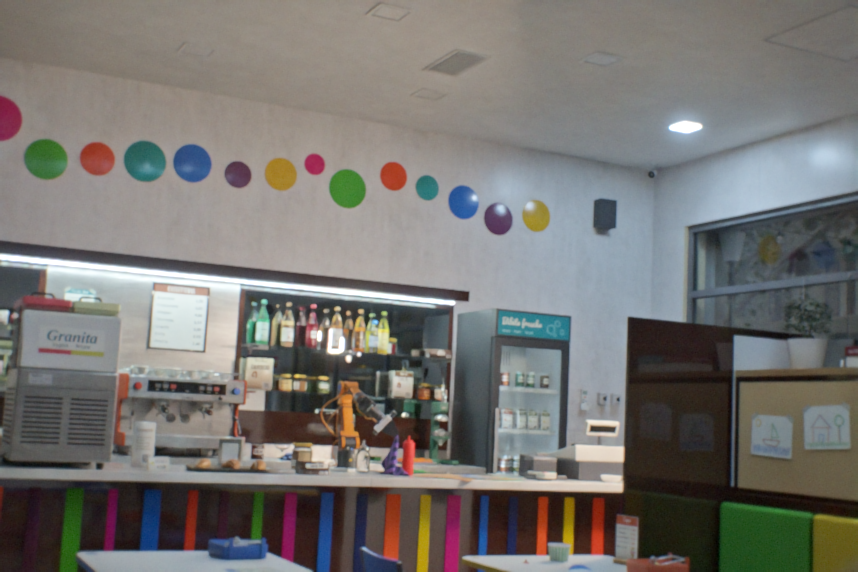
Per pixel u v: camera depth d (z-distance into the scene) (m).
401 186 7.870
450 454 7.852
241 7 5.730
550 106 7.223
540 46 6.088
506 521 5.483
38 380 4.513
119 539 4.674
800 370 4.049
